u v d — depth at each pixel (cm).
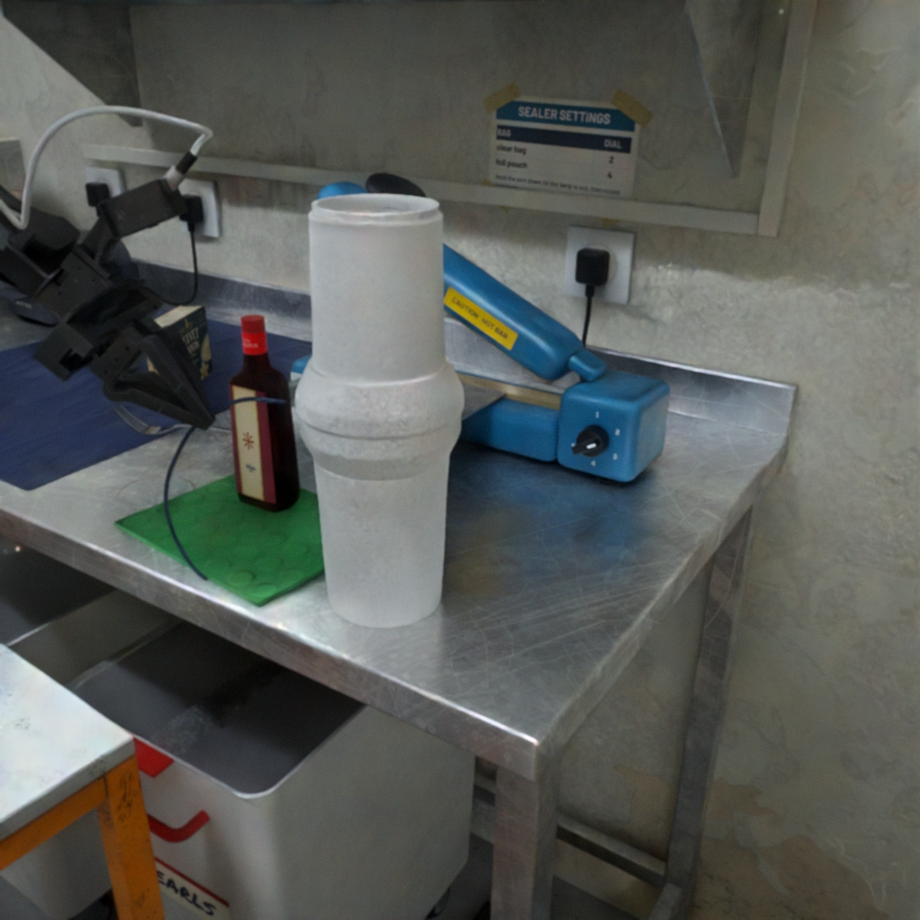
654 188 101.2
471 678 61.9
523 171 108.5
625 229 104.7
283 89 124.4
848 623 106.6
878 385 95.5
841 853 118.3
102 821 66.1
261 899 94.4
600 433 85.7
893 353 93.6
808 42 86.9
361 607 66.5
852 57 86.3
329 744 95.3
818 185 91.9
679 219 99.5
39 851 123.9
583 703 61.9
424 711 61.1
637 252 104.8
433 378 60.2
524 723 57.9
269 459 79.5
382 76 115.2
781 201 93.1
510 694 60.4
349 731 98.3
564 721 59.4
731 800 125.1
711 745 114.8
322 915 103.9
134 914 68.9
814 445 101.4
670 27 94.3
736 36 84.1
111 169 147.8
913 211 88.1
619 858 131.6
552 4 100.2
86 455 94.1
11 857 58.4
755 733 119.1
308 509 83.1
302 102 123.5
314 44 119.1
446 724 60.3
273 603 69.9
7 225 59.6
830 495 102.4
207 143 135.7
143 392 64.6
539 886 67.4
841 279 93.8
